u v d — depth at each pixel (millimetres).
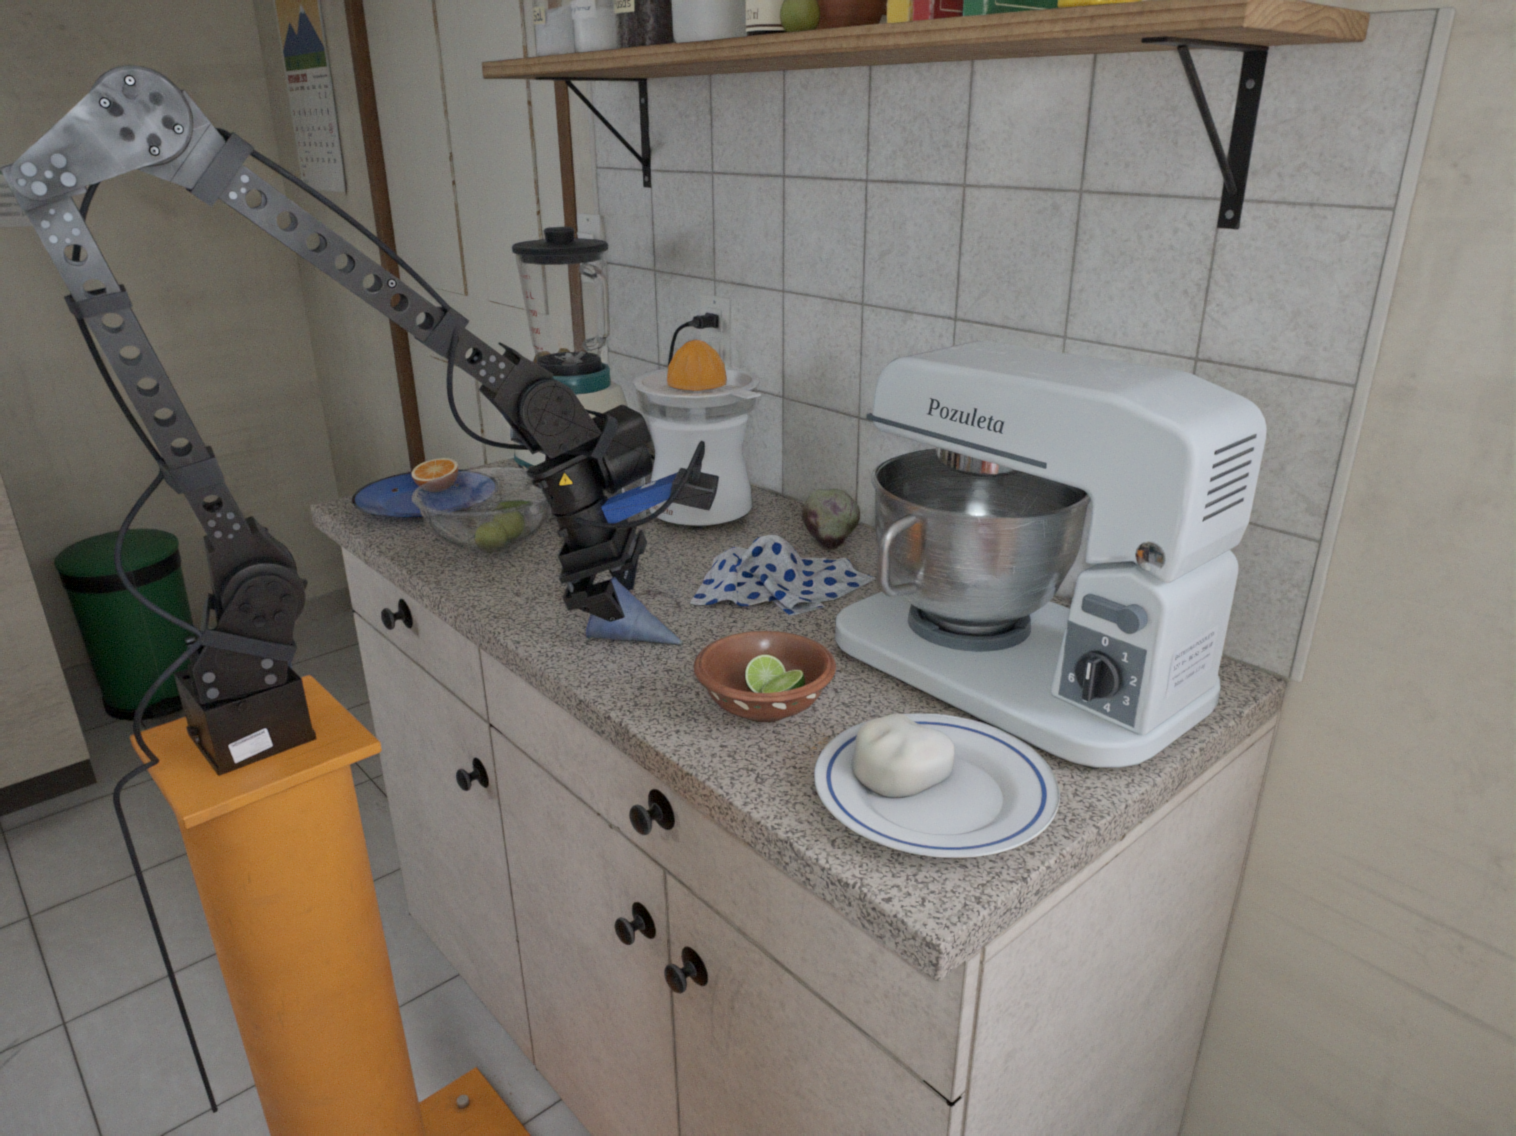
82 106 718
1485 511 864
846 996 871
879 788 849
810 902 873
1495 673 892
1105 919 895
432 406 2485
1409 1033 1038
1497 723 901
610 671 1062
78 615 2572
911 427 981
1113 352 1080
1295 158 897
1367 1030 1073
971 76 1116
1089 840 819
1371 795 1004
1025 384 874
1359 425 916
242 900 957
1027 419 881
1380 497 924
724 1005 1042
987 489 1122
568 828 1217
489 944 1567
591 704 1007
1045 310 1127
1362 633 969
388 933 1966
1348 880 1045
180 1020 1774
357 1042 1069
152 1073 1674
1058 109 1051
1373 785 999
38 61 2358
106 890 2079
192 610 2960
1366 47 834
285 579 907
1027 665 996
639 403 1771
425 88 2073
